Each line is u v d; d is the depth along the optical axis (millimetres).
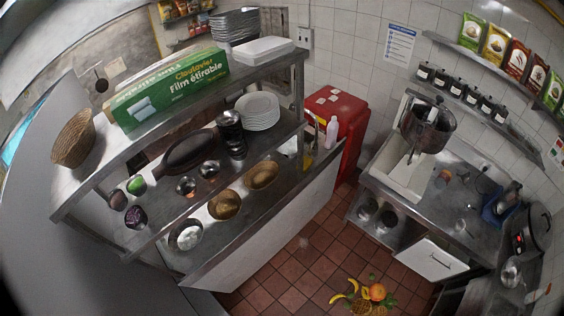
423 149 862
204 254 885
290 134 810
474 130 1004
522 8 305
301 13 1564
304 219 1622
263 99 849
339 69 1669
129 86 432
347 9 1252
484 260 658
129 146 339
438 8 781
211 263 817
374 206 1583
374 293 1244
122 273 431
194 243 921
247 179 1175
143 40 1997
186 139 781
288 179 1217
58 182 256
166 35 2226
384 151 1207
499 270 554
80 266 245
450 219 910
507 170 852
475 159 1027
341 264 1574
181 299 680
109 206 513
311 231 1831
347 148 1539
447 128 888
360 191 1376
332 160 1335
